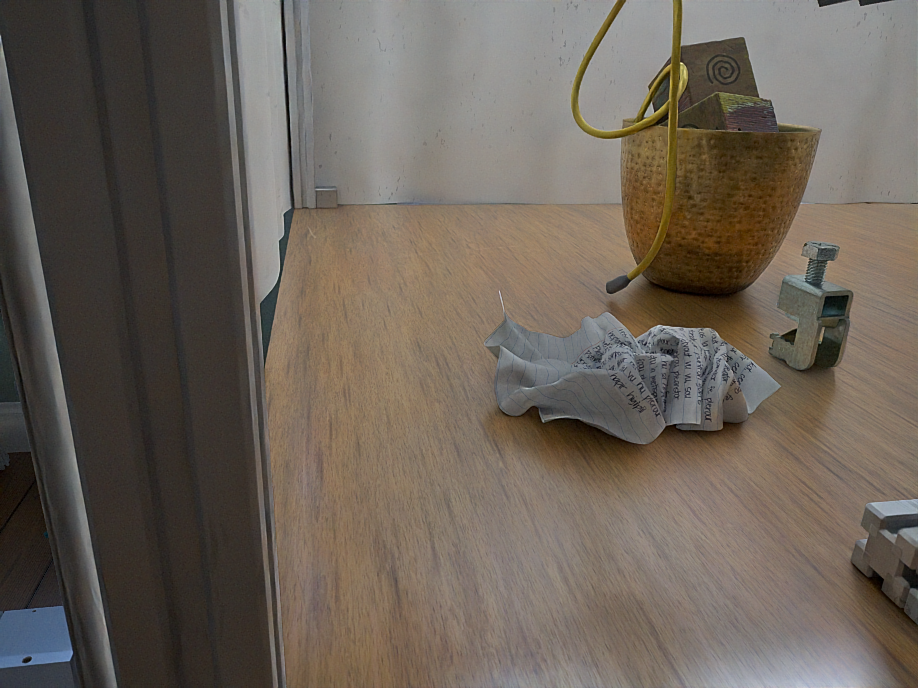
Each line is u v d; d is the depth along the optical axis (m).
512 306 0.618
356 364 0.490
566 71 1.027
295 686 0.236
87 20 0.103
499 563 0.297
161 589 0.136
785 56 1.080
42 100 0.103
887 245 0.888
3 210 0.115
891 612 0.277
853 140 1.138
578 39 1.015
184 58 0.104
